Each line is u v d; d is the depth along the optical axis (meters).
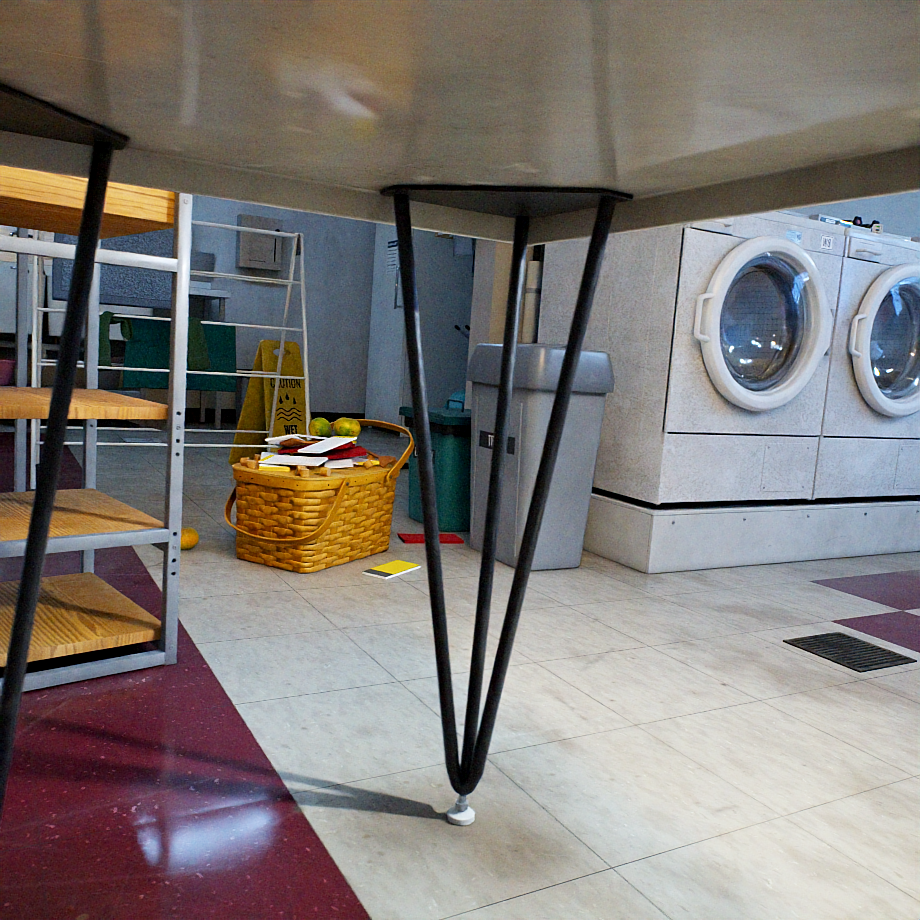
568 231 1.061
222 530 2.660
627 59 0.525
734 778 1.265
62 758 1.181
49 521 0.837
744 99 0.585
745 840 1.098
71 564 2.154
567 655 1.747
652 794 1.200
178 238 1.446
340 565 2.337
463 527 2.903
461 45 0.522
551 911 0.928
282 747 1.260
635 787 1.216
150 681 1.465
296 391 4.019
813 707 1.563
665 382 2.430
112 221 1.485
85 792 1.099
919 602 2.391
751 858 1.058
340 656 1.648
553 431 0.984
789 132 0.655
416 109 0.666
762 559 2.724
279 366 3.643
